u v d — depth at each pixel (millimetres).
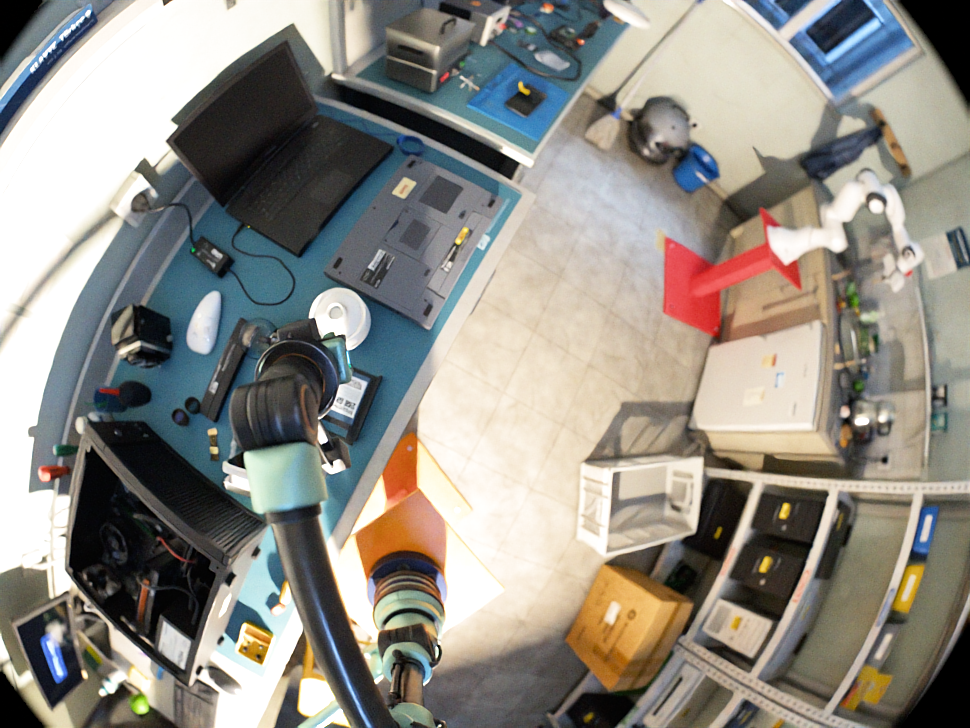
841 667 387
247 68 413
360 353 633
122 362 511
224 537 430
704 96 1502
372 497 1374
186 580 461
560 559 1512
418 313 635
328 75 709
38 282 237
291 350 248
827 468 1058
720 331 1926
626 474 1641
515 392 1576
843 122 864
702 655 916
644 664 1016
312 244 639
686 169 1898
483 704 1306
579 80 868
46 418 321
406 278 639
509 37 846
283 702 1077
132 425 457
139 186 373
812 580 710
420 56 613
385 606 510
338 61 645
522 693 1357
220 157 497
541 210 1743
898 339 848
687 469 1555
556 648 1437
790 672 625
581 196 1817
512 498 1507
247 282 601
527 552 1486
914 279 739
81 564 309
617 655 1080
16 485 212
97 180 286
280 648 505
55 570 291
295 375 191
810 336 1093
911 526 354
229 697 432
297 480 168
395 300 629
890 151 670
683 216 2001
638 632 1070
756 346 1441
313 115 640
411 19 566
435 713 1246
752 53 983
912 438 626
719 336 1901
